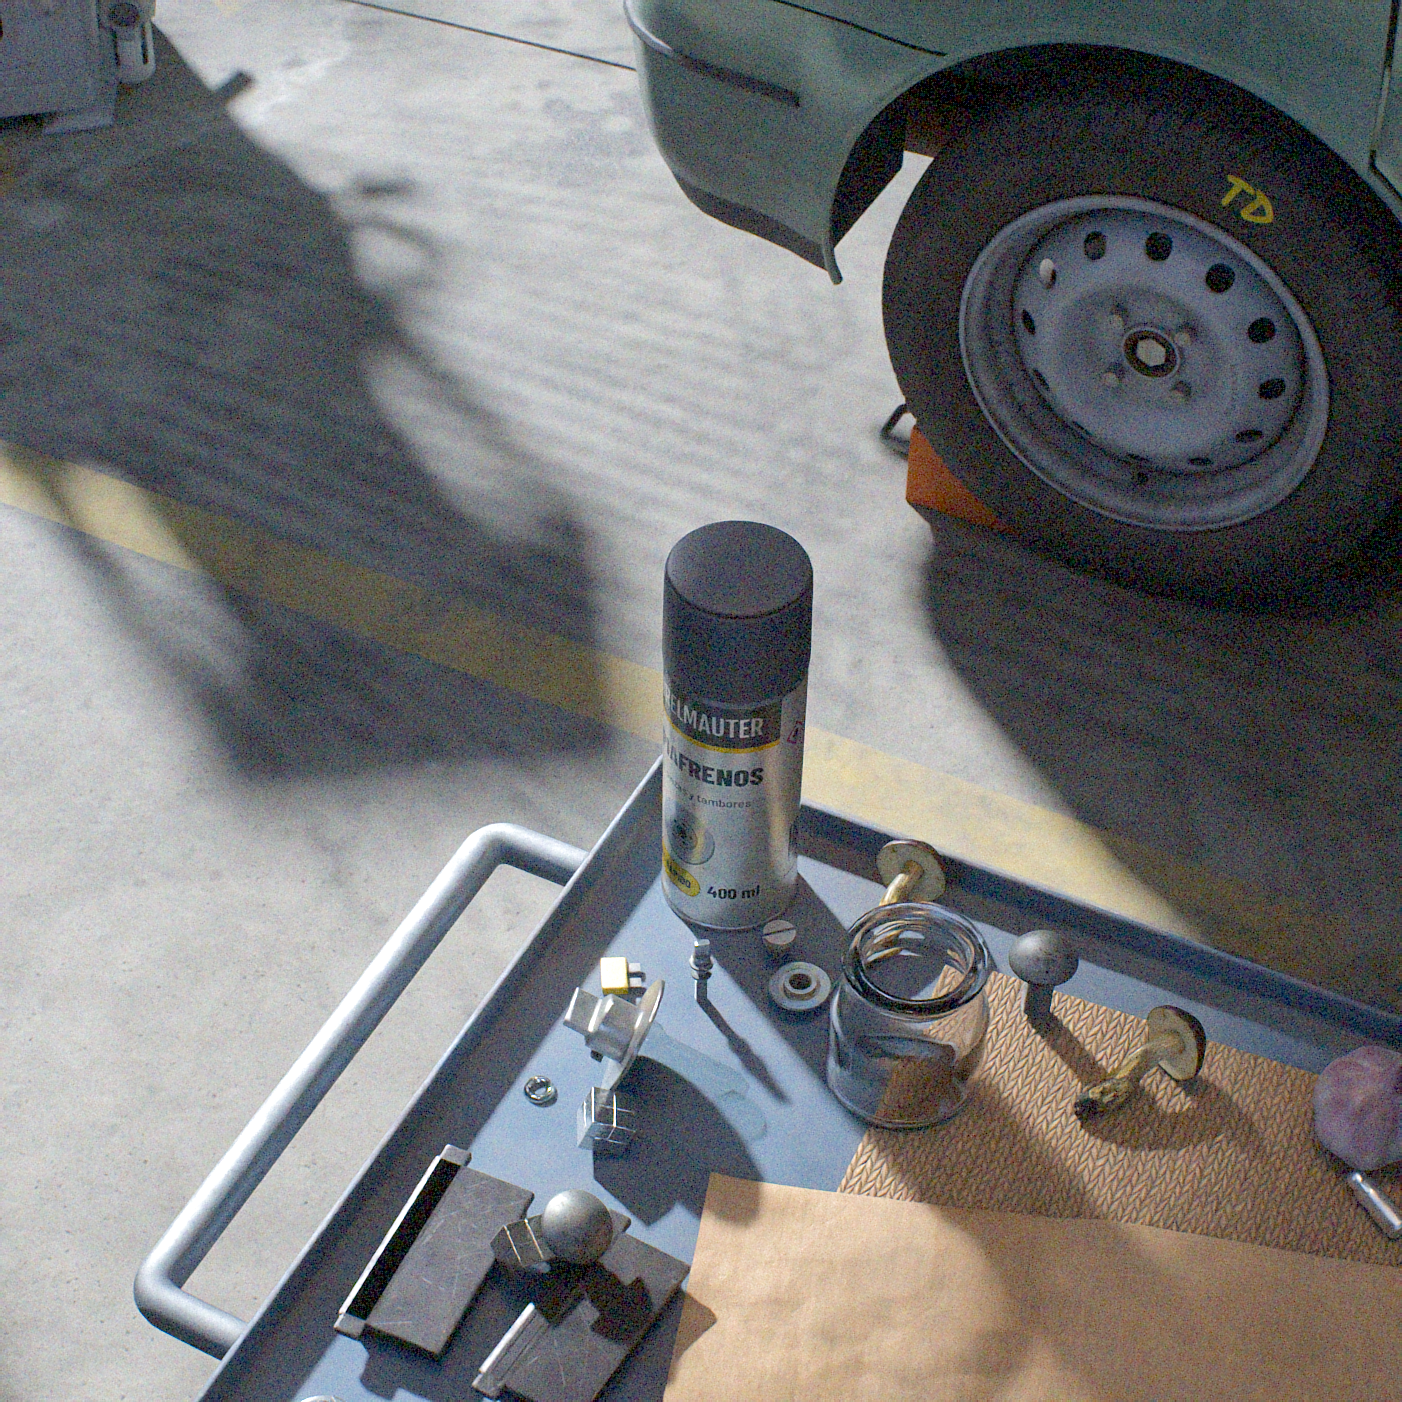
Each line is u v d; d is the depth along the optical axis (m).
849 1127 1.129
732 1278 1.069
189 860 2.421
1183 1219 1.091
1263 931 2.376
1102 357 2.571
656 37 2.591
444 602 2.686
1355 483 2.470
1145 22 2.222
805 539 2.765
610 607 2.683
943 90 2.696
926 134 2.800
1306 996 1.169
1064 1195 1.100
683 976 1.190
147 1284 1.044
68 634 2.644
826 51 2.434
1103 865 2.433
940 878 1.209
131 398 2.933
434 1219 1.072
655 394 2.944
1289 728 2.570
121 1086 2.226
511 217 3.204
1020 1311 1.052
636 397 2.939
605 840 1.227
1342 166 2.348
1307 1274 1.066
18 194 3.251
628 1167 1.112
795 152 2.545
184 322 3.041
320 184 3.259
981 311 2.579
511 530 2.769
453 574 2.717
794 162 2.554
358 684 2.596
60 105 3.332
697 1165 1.114
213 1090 2.226
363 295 3.080
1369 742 2.557
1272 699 2.600
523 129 3.357
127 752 2.522
